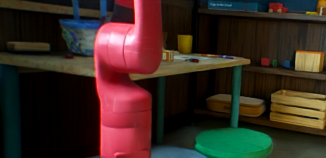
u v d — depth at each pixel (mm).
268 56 2212
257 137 1065
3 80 996
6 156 1033
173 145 1767
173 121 2017
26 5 1092
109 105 579
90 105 1411
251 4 1940
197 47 2080
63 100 1283
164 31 1830
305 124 1928
